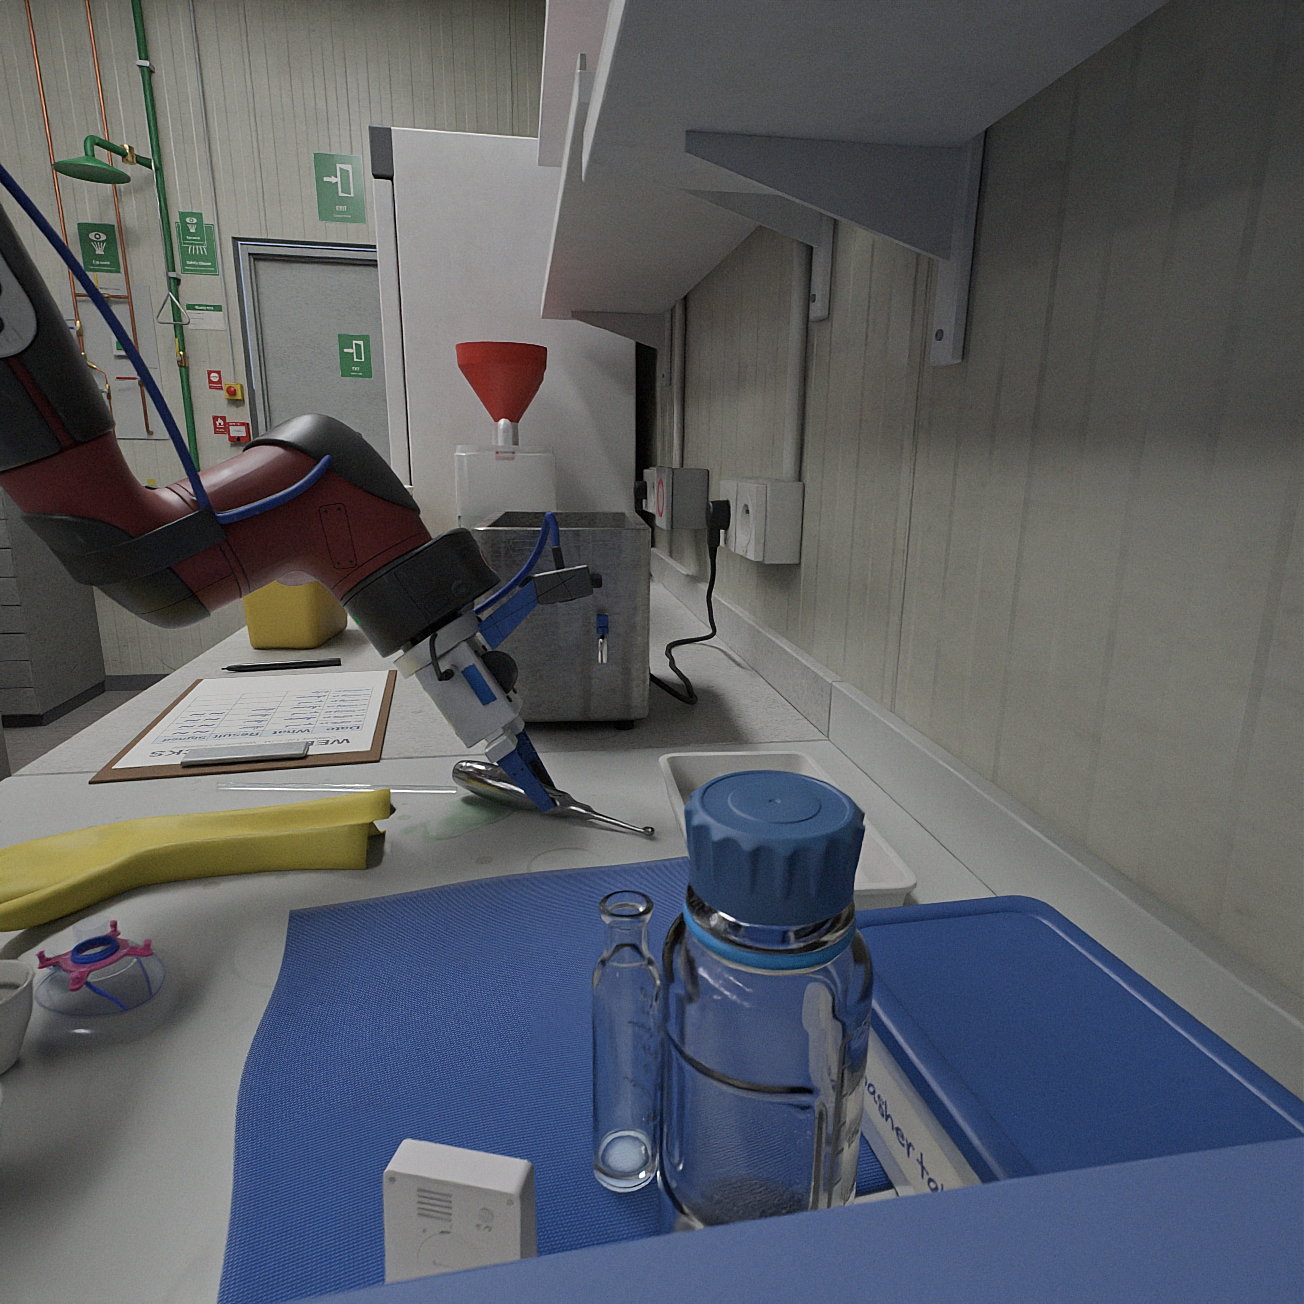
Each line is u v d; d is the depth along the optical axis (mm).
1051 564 507
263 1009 427
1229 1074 289
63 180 3645
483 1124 355
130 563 513
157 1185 327
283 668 1077
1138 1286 150
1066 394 490
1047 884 489
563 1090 373
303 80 3691
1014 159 537
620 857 588
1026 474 529
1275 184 357
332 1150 341
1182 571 408
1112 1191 169
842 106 509
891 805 681
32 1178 331
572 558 800
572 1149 342
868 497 768
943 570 635
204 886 545
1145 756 435
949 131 547
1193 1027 309
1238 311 375
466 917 509
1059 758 504
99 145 3353
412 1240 277
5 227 460
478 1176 271
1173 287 411
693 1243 156
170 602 537
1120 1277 151
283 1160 336
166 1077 382
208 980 450
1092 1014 317
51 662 3667
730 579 1281
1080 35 425
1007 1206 165
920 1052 291
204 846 554
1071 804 494
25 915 481
